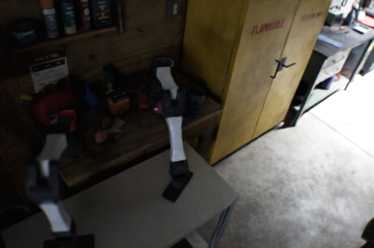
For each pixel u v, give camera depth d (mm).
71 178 1245
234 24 1596
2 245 1777
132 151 1410
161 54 1948
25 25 1185
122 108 1587
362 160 2777
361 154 2843
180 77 1951
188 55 2042
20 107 1517
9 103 1459
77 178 1257
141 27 1705
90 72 1658
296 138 2921
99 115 1577
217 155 2354
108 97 1544
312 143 2889
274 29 1779
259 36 1715
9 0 1151
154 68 1360
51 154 847
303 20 1960
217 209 1268
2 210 1850
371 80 4121
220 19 1665
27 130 1631
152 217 1204
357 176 2603
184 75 2173
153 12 1694
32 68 1404
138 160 1525
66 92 1444
